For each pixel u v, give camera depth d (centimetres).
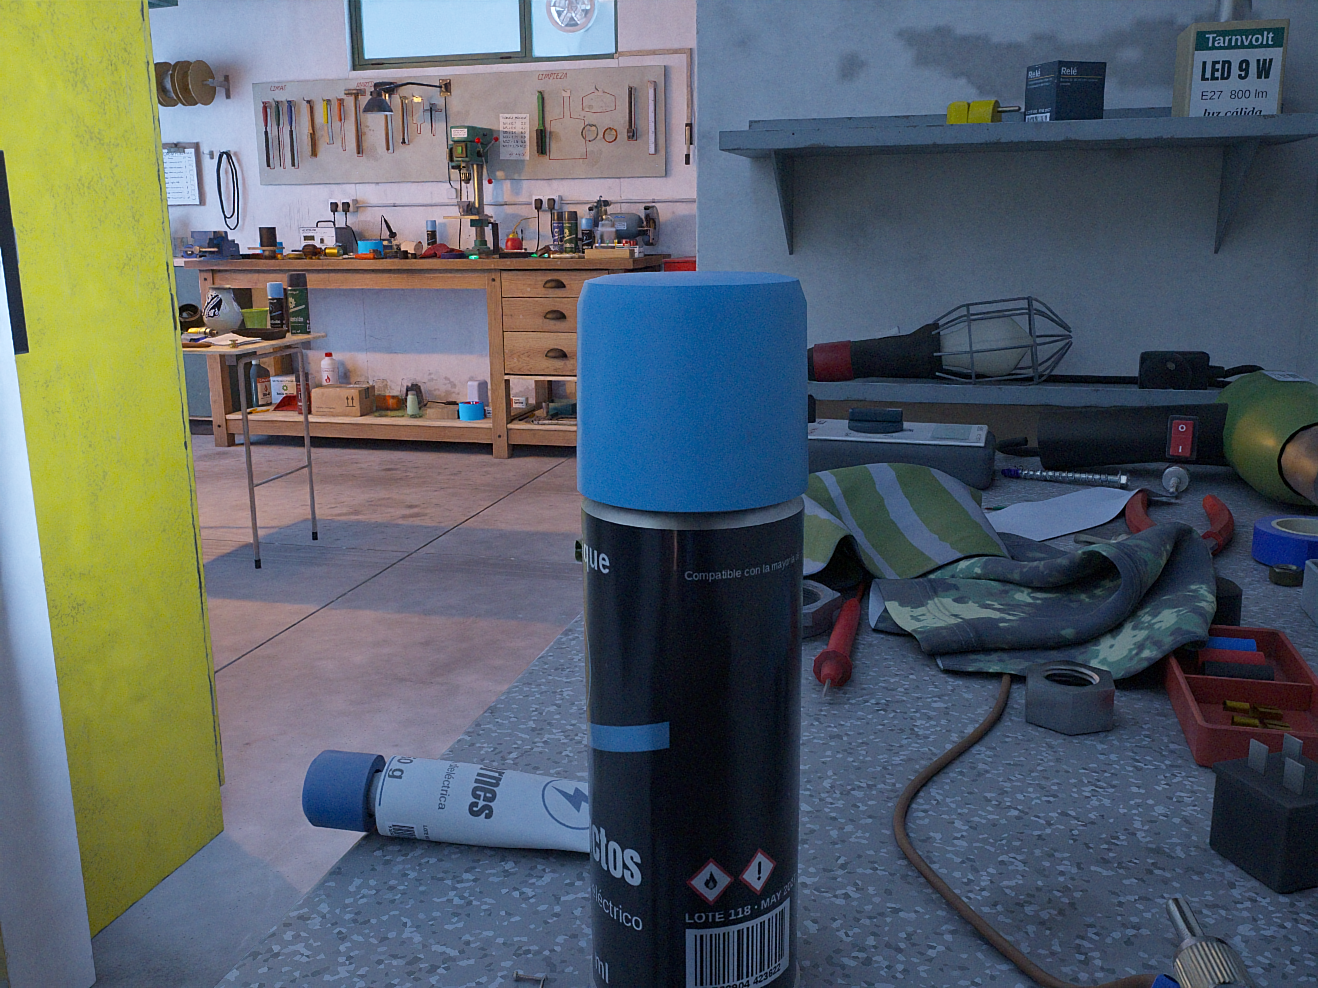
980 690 47.2
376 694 274.9
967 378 106.5
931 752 41.8
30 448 165.2
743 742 25.5
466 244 596.7
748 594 24.8
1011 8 100.3
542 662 50.7
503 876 34.2
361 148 596.5
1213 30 88.5
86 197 173.4
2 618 151.3
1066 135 88.8
